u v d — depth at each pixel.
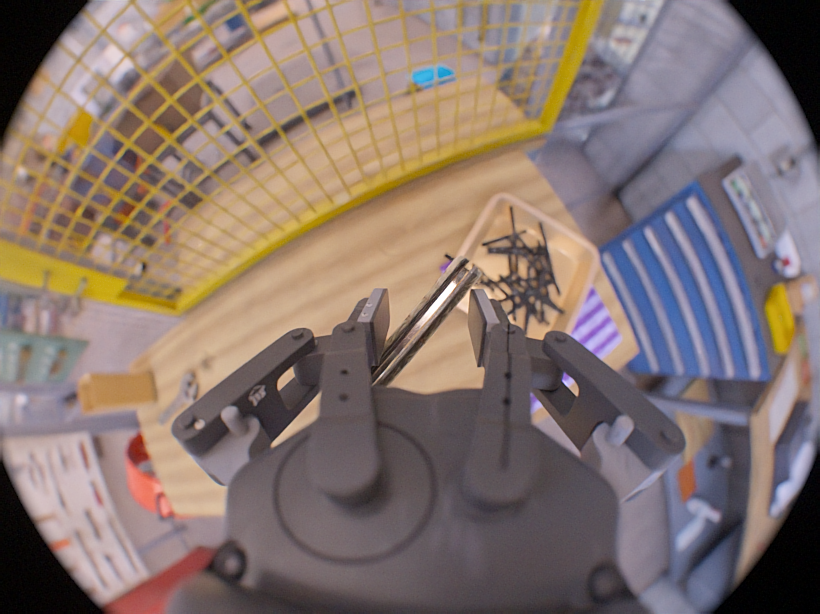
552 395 0.080
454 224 0.463
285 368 0.075
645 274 0.831
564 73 0.309
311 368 0.087
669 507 0.791
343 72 1.789
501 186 0.467
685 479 0.791
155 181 1.323
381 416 0.056
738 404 0.708
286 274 0.484
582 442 0.061
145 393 0.445
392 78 1.805
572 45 0.250
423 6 1.842
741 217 0.396
